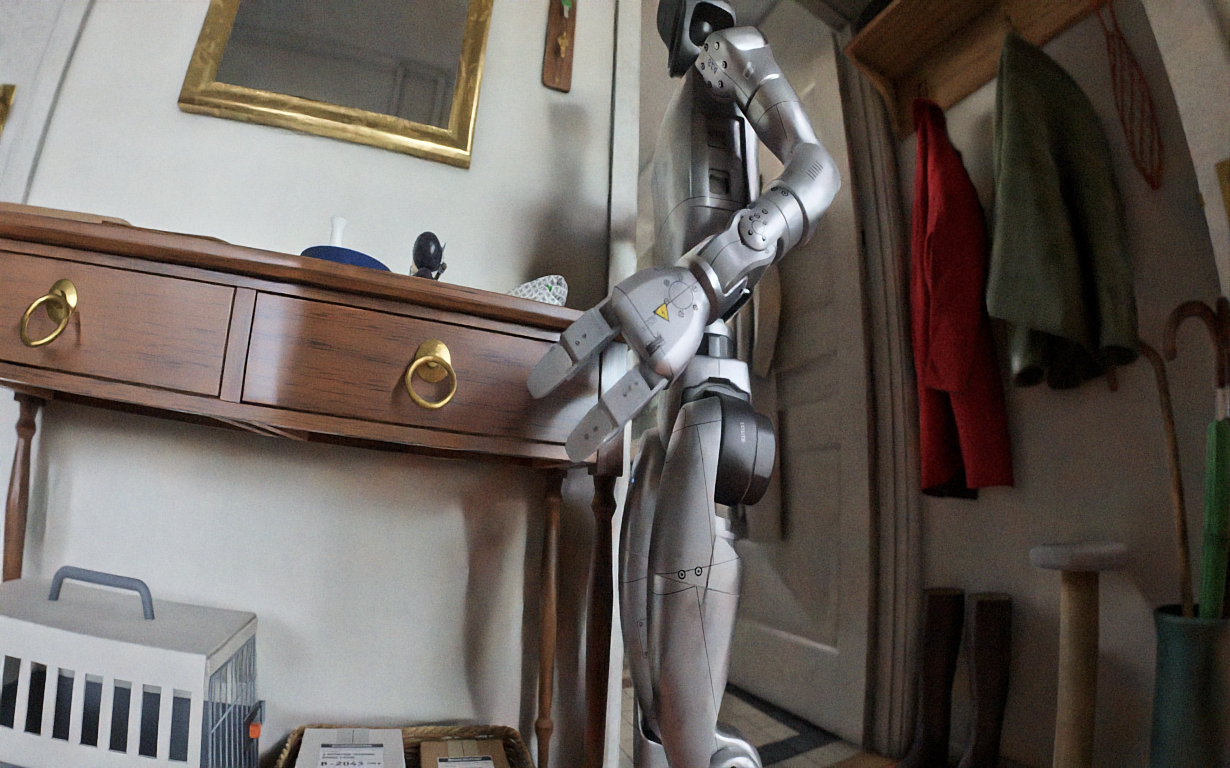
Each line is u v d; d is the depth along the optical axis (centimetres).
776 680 162.9
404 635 75.3
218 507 66.0
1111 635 76.6
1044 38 96.9
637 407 40.2
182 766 38.4
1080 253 82.7
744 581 187.0
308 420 48.2
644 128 314.7
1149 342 75.4
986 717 91.2
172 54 69.0
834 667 140.5
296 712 66.5
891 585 128.9
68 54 59.2
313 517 72.1
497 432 56.2
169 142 67.9
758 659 173.1
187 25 70.5
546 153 97.2
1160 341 73.1
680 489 49.5
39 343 33.9
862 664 131.0
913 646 122.3
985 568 109.1
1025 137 90.0
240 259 45.5
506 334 59.0
